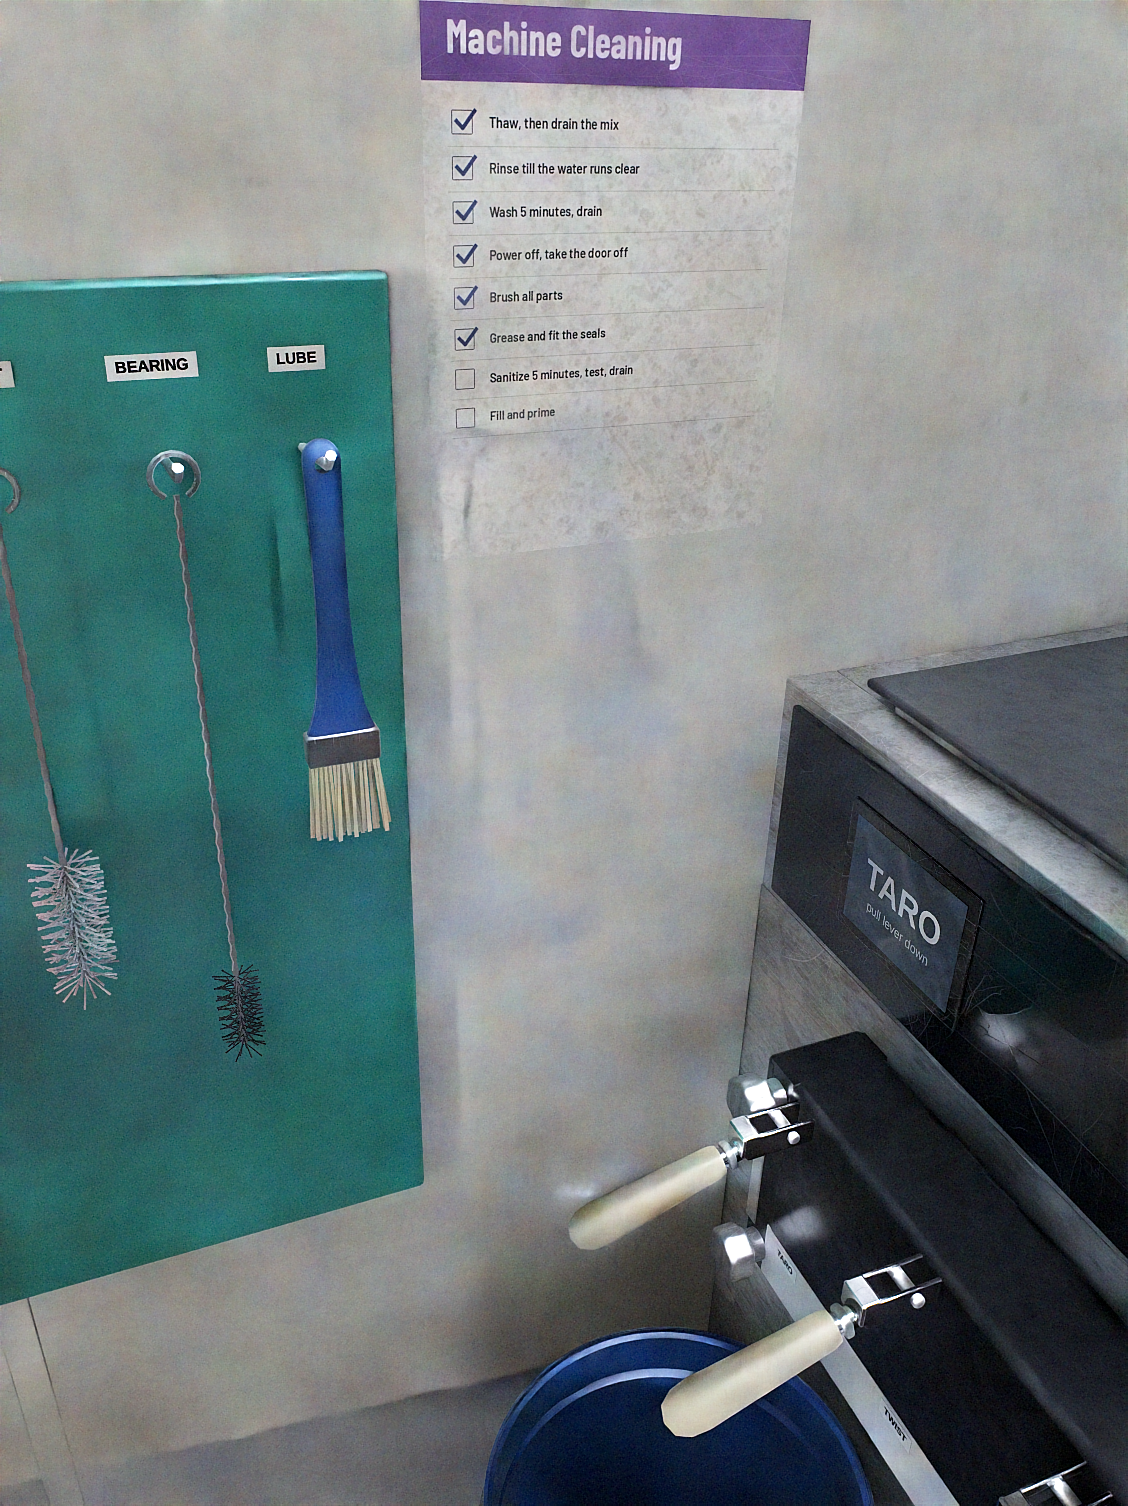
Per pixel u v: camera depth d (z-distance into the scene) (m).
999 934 0.661
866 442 0.798
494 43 0.609
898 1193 0.683
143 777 0.698
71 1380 0.897
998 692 0.789
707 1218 1.100
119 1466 0.956
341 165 0.608
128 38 0.551
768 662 0.847
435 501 0.703
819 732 0.794
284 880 0.763
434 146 0.619
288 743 0.723
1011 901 0.648
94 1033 0.760
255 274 0.608
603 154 0.653
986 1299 0.624
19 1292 0.827
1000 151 0.742
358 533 0.683
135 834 0.712
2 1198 0.788
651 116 0.653
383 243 0.632
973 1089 0.704
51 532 0.621
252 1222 0.879
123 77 0.557
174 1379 0.936
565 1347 1.105
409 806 0.789
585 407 0.712
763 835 0.918
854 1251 0.718
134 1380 0.921
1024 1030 0.655
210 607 0.669
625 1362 0.976
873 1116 0.734
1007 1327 0.610
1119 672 0.821
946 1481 0.665
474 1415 1.099
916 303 0.767
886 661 0.888
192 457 0.631
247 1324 0.939
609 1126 0.996
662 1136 1.026
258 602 0.678
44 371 0.587
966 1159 0.706
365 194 0.618
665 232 0.684
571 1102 0.966
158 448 0.623
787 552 0.813
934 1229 0.662
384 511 0.683
